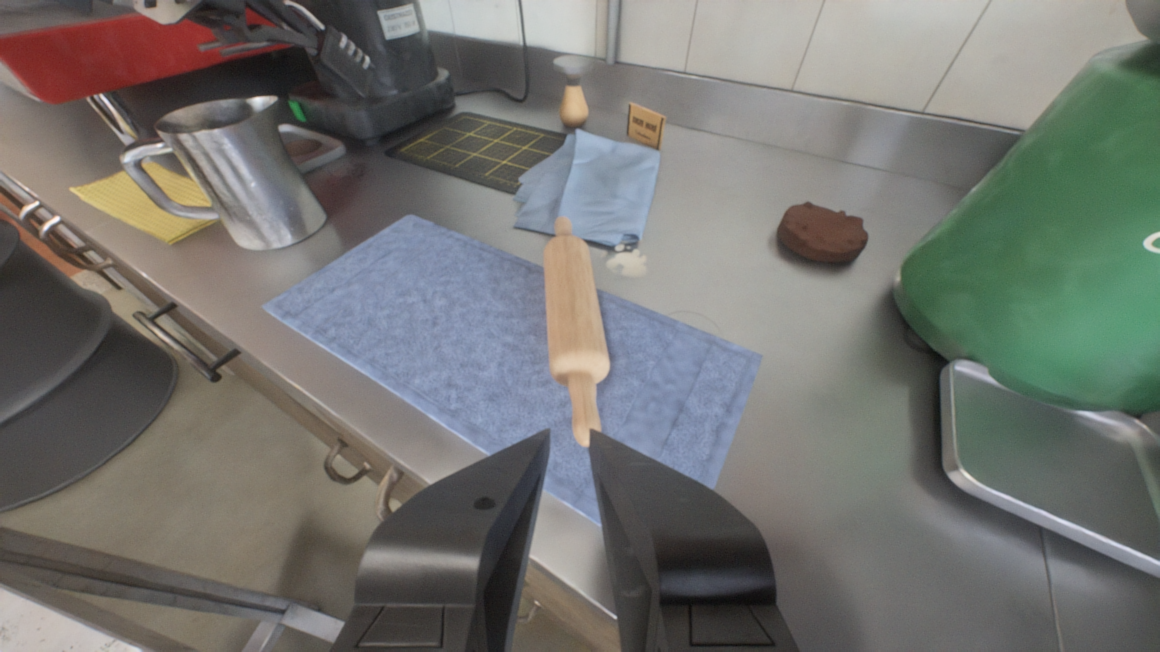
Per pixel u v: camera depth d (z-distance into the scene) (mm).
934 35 418
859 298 352
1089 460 235
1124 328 218
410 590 61
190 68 524
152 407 1259
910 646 189
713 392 281
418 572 62
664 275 373
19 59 413
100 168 521
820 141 529
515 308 338
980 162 459
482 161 526
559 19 608
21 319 962
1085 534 201
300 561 993
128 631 233
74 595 944
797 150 550
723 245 405
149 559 996
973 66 418
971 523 226
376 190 481
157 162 533
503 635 85
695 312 341
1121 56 209
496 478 90
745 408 277
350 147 562
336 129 563
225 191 355
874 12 430
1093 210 210
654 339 314
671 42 550
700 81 557
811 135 529
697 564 63
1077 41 373
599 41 598
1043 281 234
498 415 269
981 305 262
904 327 329
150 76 497
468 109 660
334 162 531
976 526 225
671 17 531
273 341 319
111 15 539
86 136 591
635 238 407
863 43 450
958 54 418
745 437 262
